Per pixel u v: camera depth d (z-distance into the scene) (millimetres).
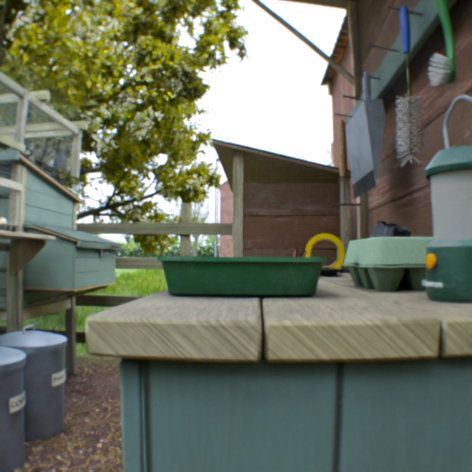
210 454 313
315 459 308
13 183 2308
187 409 316
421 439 305
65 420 2197
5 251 2386
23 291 2459
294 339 303
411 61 1030
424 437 305
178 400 317
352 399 310
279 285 479
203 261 474
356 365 312
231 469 311
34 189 2596
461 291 391
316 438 309
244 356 302
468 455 301
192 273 479
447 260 404
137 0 5667
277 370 315
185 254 3312
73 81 4455
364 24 1484
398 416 307
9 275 2334
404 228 966
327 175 1903
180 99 5656
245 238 1847
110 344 307
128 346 307
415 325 299
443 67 609
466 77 738
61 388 2055
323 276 1032
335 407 310
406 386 308
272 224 1845
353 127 1176
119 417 2315
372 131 1030
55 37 3435
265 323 308
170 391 318
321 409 311
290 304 413
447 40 624
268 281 478
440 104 869
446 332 299
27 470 1587
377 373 310
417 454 304
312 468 308
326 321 305
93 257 2796
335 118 2879
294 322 305
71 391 2731
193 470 312
